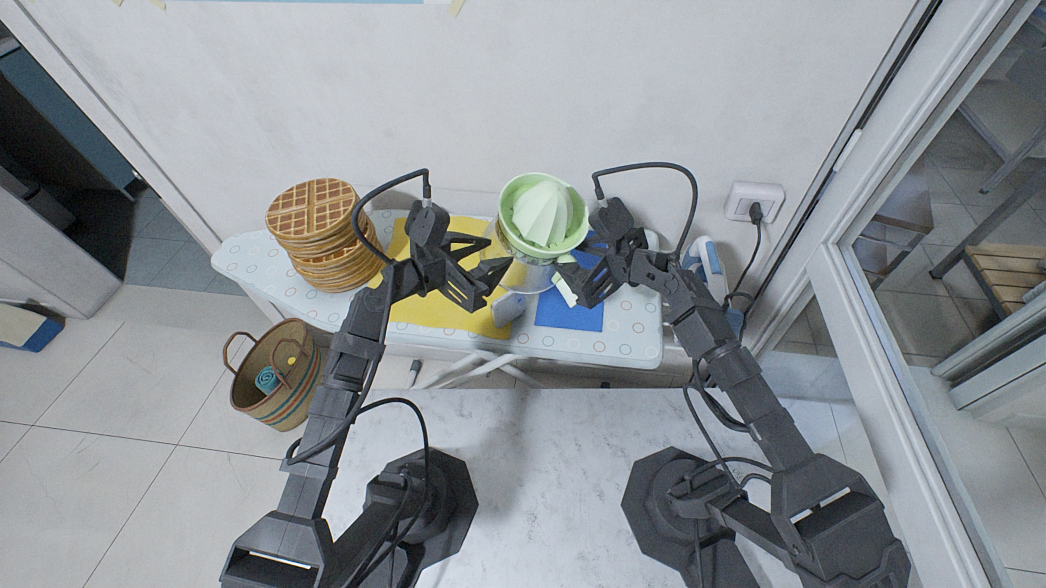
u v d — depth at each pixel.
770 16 0.713
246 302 2.029
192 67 0.931
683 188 1.001
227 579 0.424
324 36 0.841
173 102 1.008
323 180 0.910
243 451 1.600
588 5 0.738
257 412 1.453
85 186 2.376
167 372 1.810
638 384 1.732
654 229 1.111
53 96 2.041
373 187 1.131
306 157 1.083
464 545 0.793
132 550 1.412
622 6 0.732
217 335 1.918
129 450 1.612
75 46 0.932
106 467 1.577
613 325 0.889
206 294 2.064
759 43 0.746
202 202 1.267
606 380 1.746
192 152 1.121
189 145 1.104
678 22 0.739
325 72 0.899
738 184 0.955
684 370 1.628
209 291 2.075
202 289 2.084
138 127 1.081
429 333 0.886
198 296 2.058
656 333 0.875
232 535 1.430
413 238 0.537
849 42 0.726
